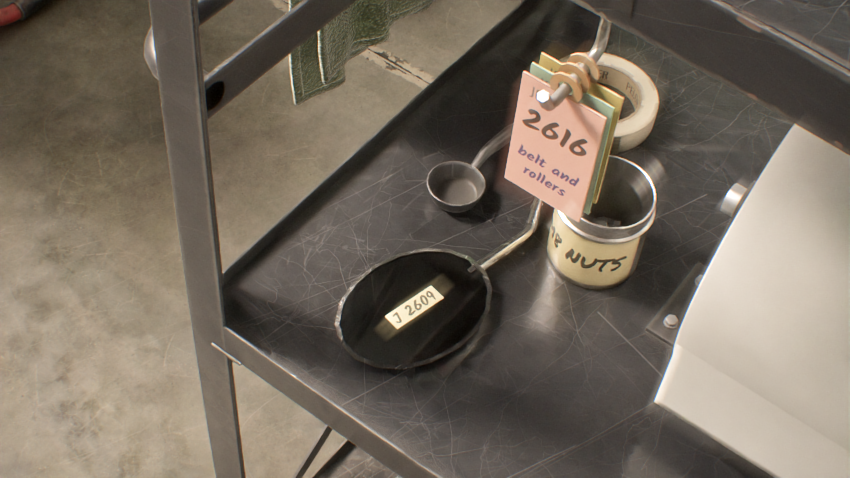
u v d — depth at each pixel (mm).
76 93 2138
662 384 975
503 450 1003
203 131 861
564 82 586
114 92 2144
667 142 1217
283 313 1071
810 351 853
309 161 2071
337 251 1114
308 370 1038
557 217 1075
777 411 906
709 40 537
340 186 1160
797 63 513
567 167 623
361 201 1150
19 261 1915
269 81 2177
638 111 1206
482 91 1244
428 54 2238
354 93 2170
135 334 1848
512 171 653
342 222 1134
